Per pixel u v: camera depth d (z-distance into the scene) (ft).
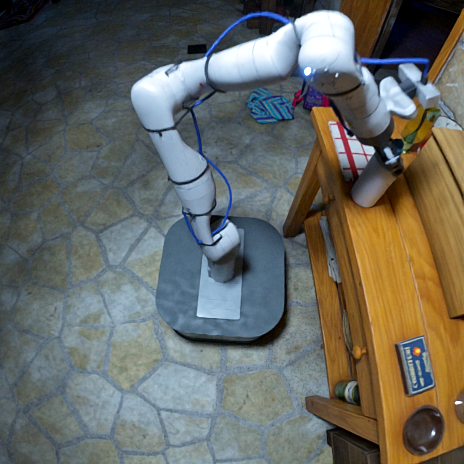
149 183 5.259
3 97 6.591
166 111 1.582
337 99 1.231
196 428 3.573
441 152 1.834
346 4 4.741
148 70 6.790
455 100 2.658
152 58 7.036
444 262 1.890
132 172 5.364
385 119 1.351
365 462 2.333
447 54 2.563
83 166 5.437
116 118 6.012
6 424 3.365
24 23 8.814
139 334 4.124
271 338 4.141
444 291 1.886
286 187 5.260
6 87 6.802
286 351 4.057
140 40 7.507
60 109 6.215
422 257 2.030
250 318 3.311
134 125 5.905
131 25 7.987
